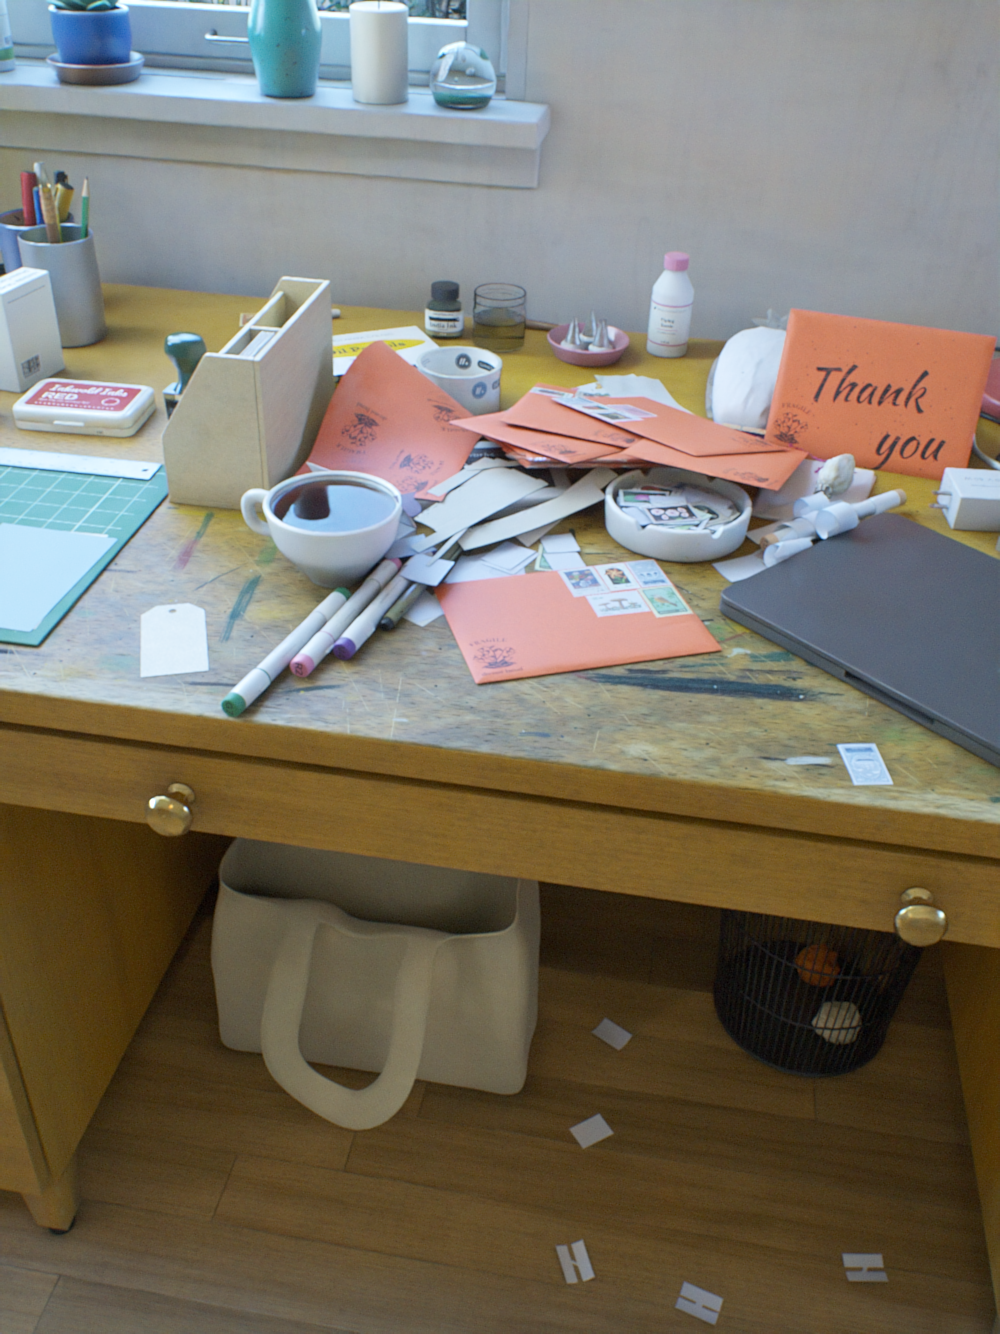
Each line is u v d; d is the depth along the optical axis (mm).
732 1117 1462
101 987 1295
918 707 840
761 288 1440
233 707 820
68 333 1336
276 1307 1261
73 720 848
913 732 839
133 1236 1317
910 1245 1339
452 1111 1455
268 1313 1256
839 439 1174
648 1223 1350
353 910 1467
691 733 829
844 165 1352
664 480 1095
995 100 1294
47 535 1008
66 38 1331
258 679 840
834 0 1268
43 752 884
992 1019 1302
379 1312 1261
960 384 1140
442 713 838
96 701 837
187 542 1013
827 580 968
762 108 1334
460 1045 1424
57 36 1337
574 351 1338
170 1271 1288
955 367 1140
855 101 1316
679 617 942
